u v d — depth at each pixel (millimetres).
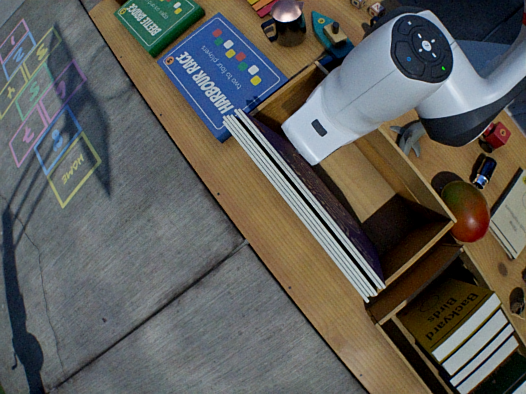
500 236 605
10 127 1876
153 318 1494
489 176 610
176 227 1535
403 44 229
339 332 661
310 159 361
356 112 313
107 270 1571
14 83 1944
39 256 1670
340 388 1302
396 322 632
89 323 1553
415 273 616
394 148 510
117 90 1713
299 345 1365
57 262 1638
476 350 401
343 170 696
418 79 235
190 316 1465
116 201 1613
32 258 1680
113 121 1686
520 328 577
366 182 684
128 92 1696
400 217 662
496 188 639
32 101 1859
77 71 1804
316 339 1357
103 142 1679
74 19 1905
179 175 1569
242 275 1452
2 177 1826
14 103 1905
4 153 1854
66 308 1591
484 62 750
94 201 1639
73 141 1724
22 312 1652
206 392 1399
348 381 1302
